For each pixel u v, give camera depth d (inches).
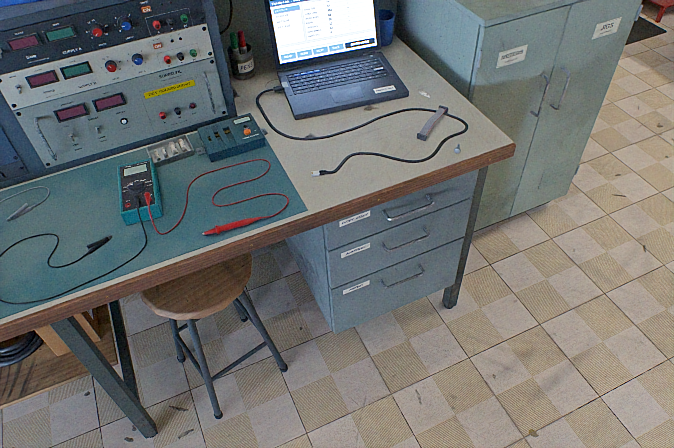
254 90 61.29
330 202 48.36
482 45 56.61
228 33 63.30
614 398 66.65
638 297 76.67
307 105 57.39
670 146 98.91
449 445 63.69
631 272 79.74
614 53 67.05
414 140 53.87
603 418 65.00
